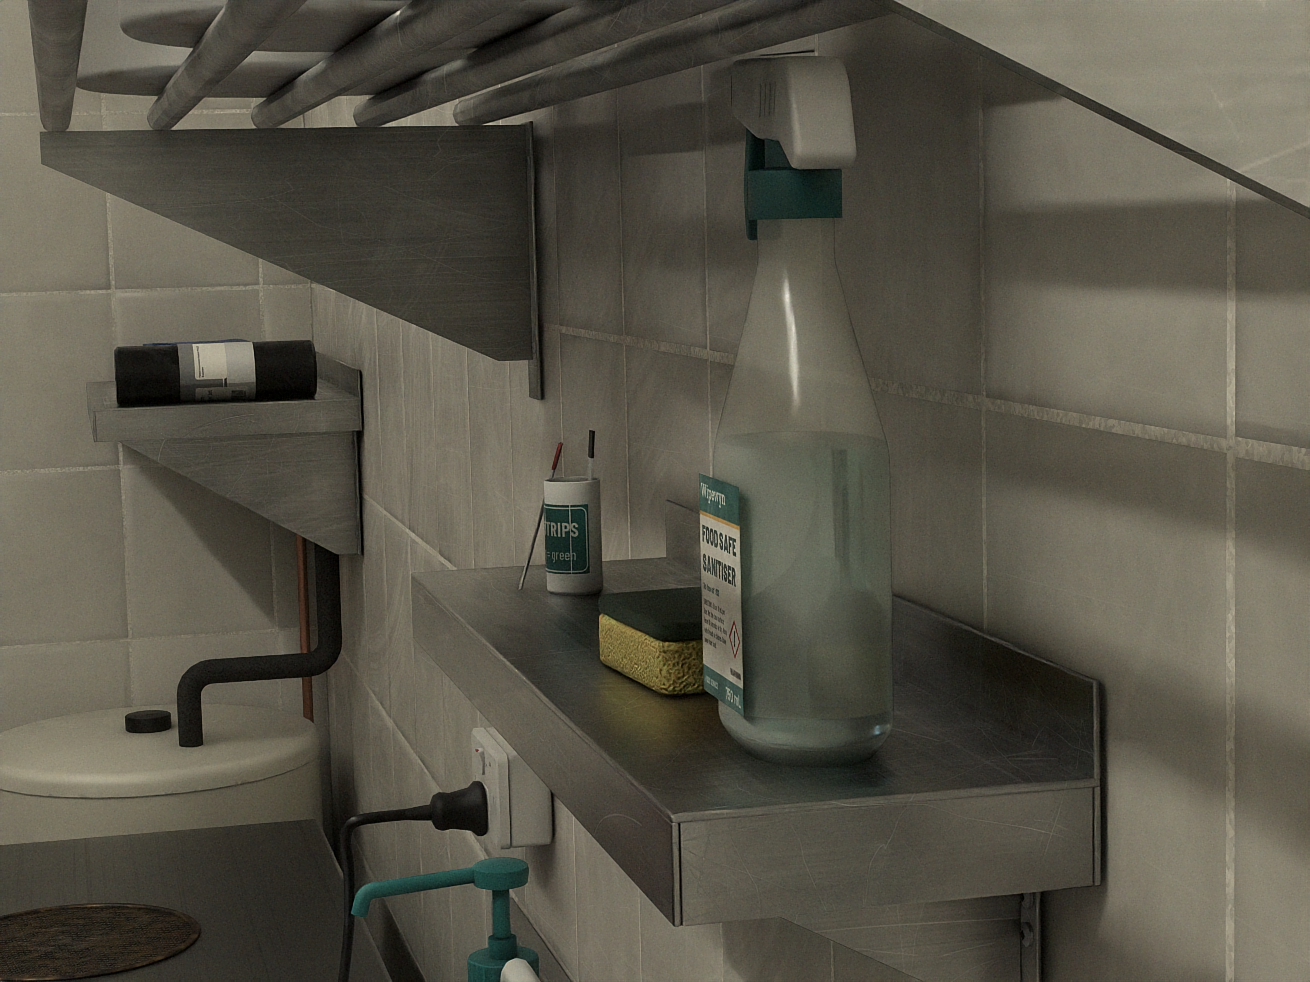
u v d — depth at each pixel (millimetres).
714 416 1351
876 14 924
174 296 3415
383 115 1686
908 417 1042
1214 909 782
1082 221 855
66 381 3391
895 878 840
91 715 3329
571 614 1245
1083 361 860
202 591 3468
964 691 975
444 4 919
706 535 919
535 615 1245
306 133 1771
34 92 3339
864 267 1087
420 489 2489
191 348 2904
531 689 1057
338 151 1778
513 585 1351
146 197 1748
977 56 944
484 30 1212
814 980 1221
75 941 2440
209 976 2313
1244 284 741
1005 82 917
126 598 3443
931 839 842
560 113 1714
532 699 1056
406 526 2608
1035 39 211
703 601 928
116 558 3433
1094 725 853
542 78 1513
